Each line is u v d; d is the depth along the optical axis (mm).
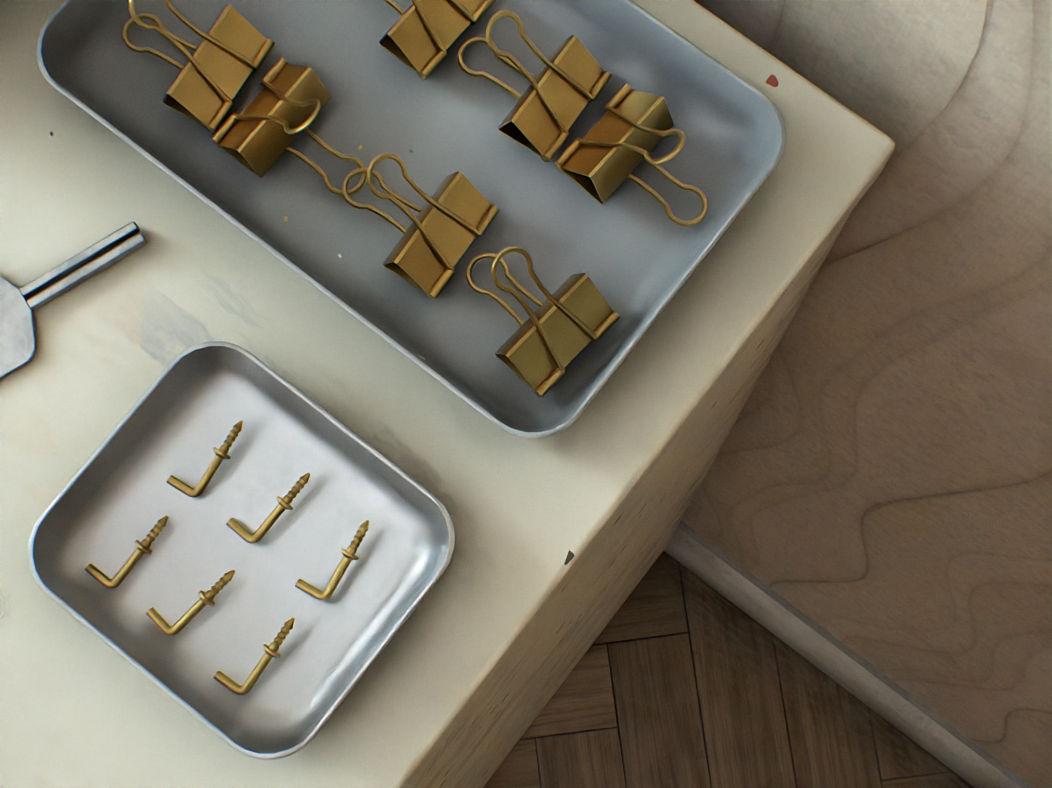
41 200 359
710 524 1017
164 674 326
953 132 383
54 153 361
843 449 673
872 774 1105
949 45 352
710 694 1118
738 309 351
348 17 367
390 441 345
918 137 397
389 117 361
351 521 340
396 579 337
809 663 1122
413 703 333
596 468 344
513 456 344
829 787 1103
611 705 1117
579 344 342
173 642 335
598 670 1123
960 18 340
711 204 355
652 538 731
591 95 354
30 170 360
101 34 363
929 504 657
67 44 357
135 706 333
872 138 360
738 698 1118
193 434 345
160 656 331
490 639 336
